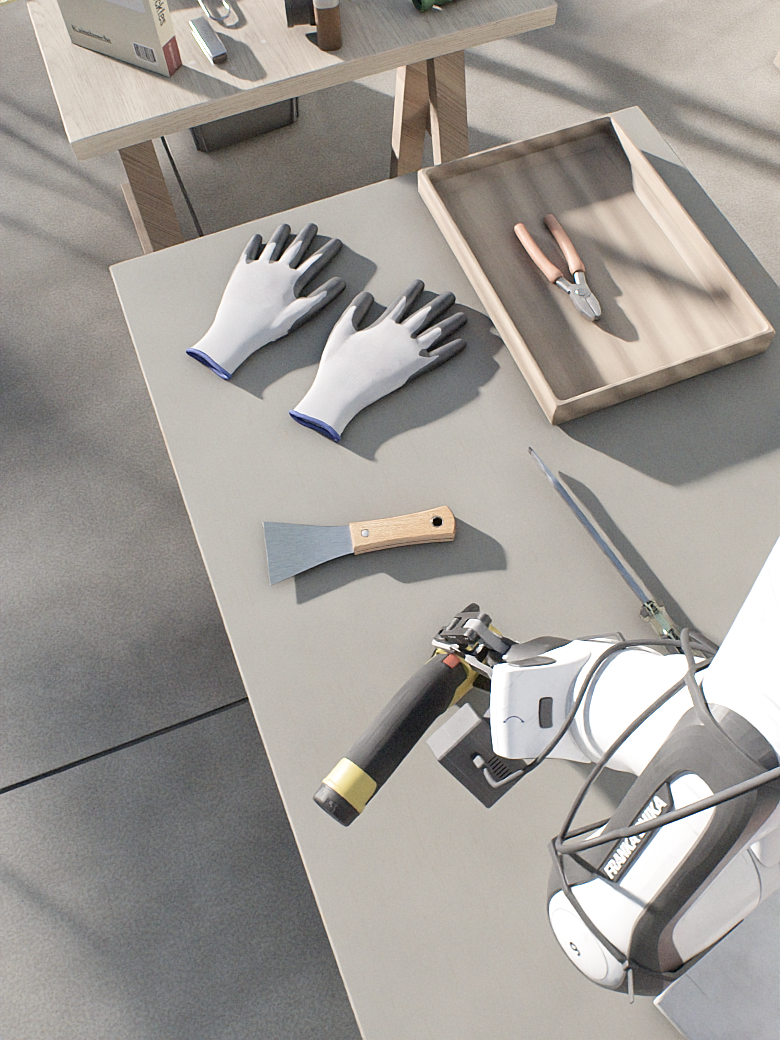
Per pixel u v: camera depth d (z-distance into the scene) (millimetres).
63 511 1885
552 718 634
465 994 782
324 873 831
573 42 2488
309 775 872
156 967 1491
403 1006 779
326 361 1068
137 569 1819
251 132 2343
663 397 1048
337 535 975
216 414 1062
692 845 465
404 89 1842
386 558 971
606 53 2463
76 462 1937
